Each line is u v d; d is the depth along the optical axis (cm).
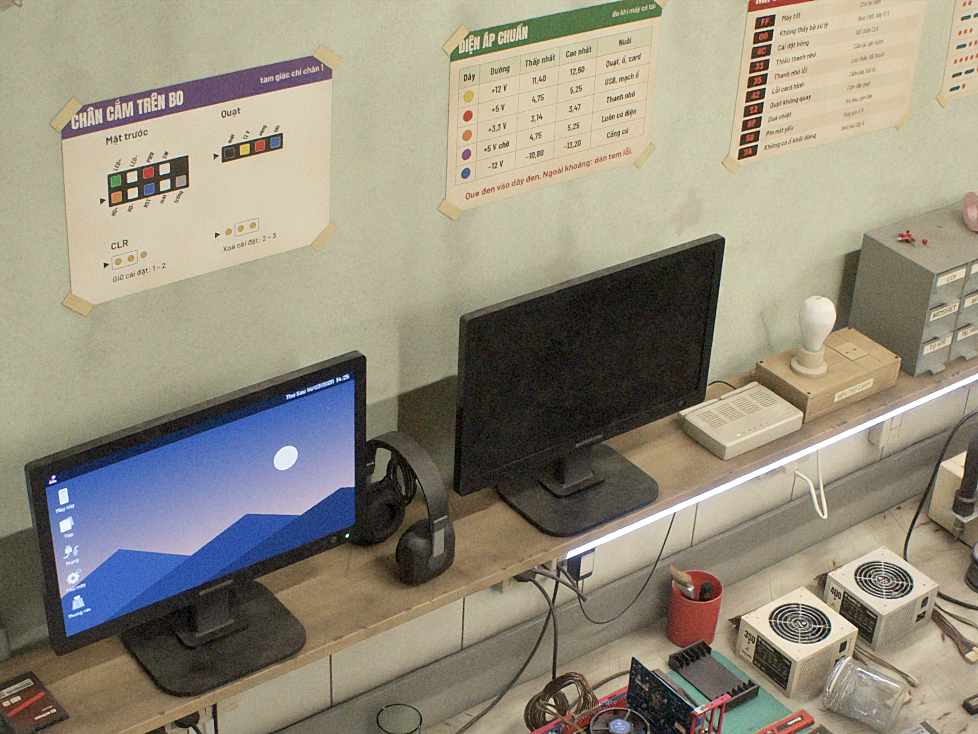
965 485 313.1
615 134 238.5
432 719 280.0
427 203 224.7
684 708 257.6
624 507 245.4
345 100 207.8
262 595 226.9
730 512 304.9
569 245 244.9
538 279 244.8
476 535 240.6
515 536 240.7
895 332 279.1
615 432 245.7
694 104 244.9
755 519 308.0
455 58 214.4
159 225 201.1
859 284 282.3
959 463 324.0
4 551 212.5
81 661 216.5
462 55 214.8
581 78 229.0
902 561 306.6
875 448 323.8
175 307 209.1
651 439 261.4
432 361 240.7
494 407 228.0
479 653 278.3
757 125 255.3
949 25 270.7
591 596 288.9
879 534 327.2
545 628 282.0
